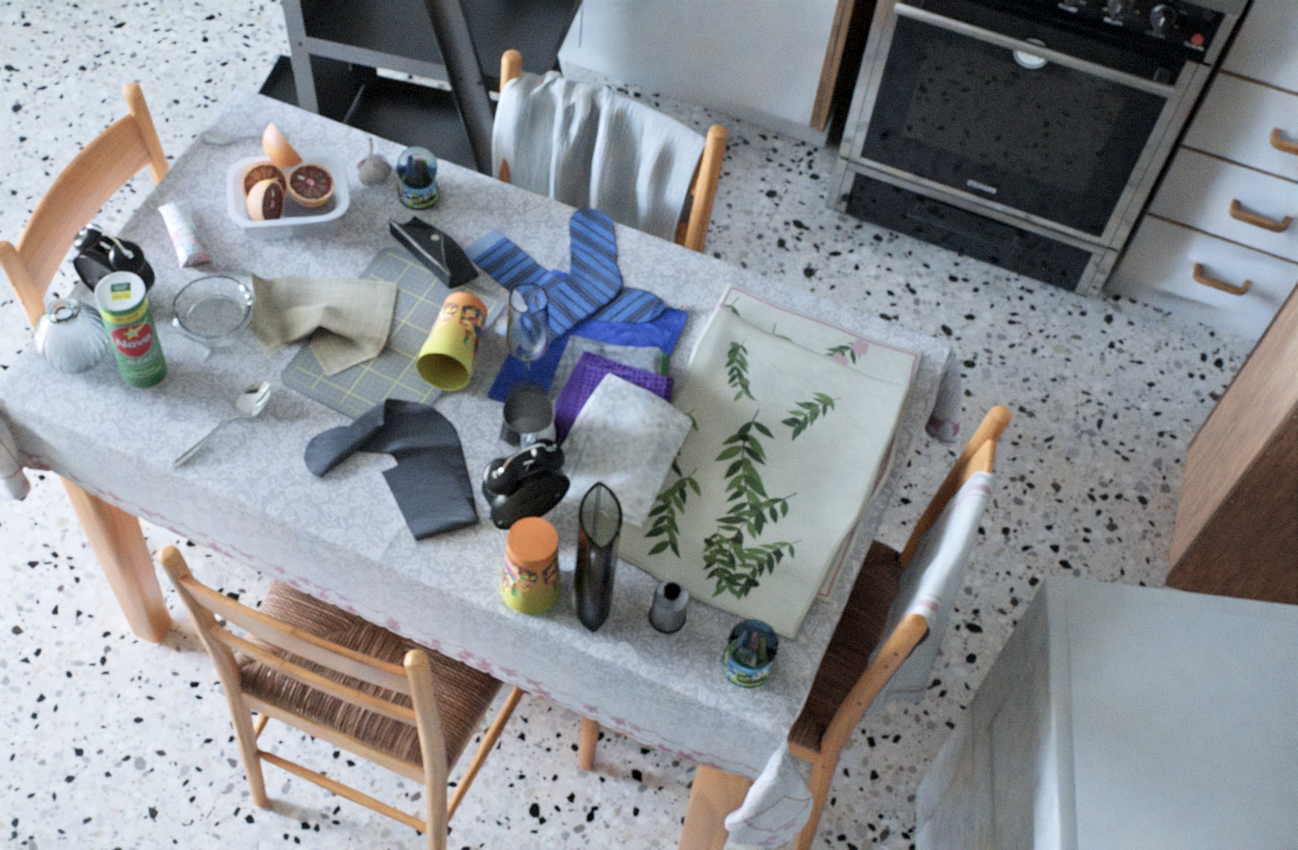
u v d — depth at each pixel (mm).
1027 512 3037
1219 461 2834
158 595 2799
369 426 2183
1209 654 2024
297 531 2127
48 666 2869
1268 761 1946
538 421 2173
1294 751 1953
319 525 2117
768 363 2249
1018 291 3324
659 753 2777
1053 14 2758
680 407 2202
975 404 3171
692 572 2071
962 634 2899
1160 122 2815
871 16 3434
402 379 2243
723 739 2041
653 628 2036
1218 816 1909
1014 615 2919
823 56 3265
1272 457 2571
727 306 2306
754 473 2151
